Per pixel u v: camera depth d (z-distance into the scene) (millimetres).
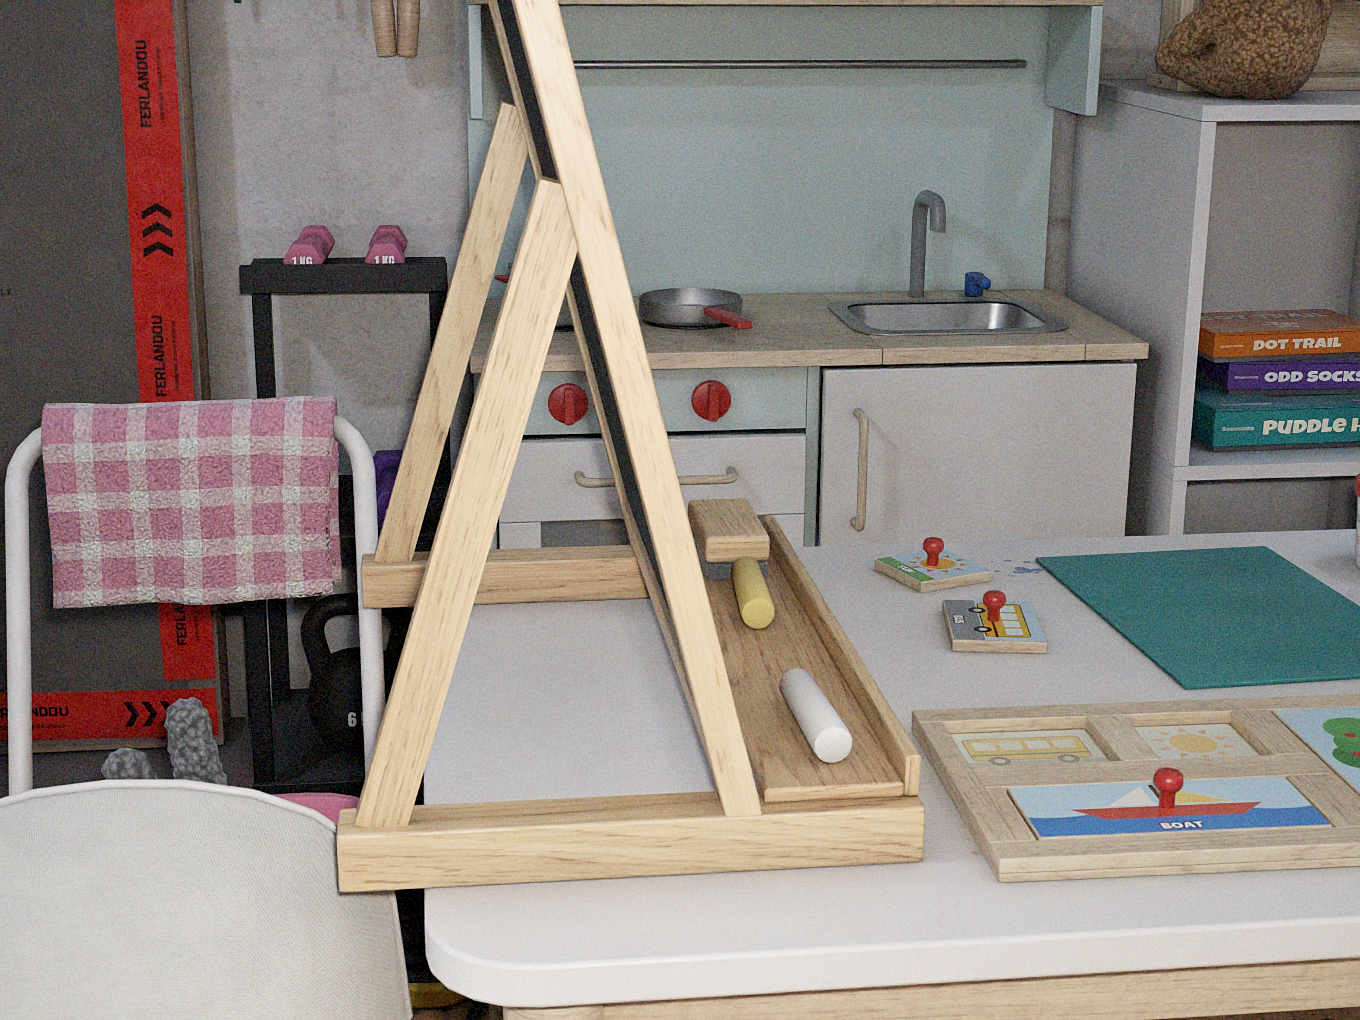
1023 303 2295
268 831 990
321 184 2273
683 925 898
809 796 955
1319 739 1078
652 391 877
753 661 1119
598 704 1157
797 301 2313
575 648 1248
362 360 2337
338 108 2252
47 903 936
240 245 2281
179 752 1555
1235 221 2416
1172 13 2171
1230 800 1001
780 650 1137
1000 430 2091
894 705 1158
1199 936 901
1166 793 987
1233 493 2518
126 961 924
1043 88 2337
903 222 2362
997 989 955
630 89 2277
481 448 882
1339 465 2104
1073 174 2376
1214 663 1220
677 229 2329
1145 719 1115
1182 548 1461
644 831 936
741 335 2113
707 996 878
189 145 2186
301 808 1013
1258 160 2398
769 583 1255
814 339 2094
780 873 949
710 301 2240
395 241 2138
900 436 2079
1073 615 1314
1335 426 2151
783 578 1265
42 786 2240
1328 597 1344
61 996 915
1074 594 1356
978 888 935
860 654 1240
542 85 833
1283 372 2181
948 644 1259
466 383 2361
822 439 2075
